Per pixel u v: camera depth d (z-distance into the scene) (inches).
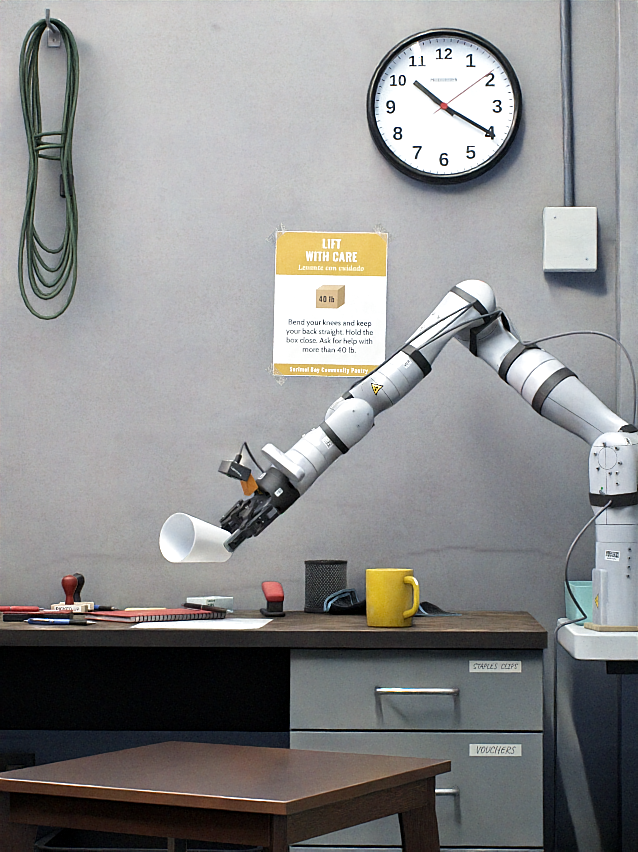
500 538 161.13
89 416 162.84
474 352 152.80
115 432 162.72
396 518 161.54
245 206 162.81
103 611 158.88
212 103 163.18
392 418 161.79
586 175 161.71
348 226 162.41
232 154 162.99
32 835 106.69
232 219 162.83
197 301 162.75
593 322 161.33
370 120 161.06
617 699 160.23
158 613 147.77
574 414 147.10
